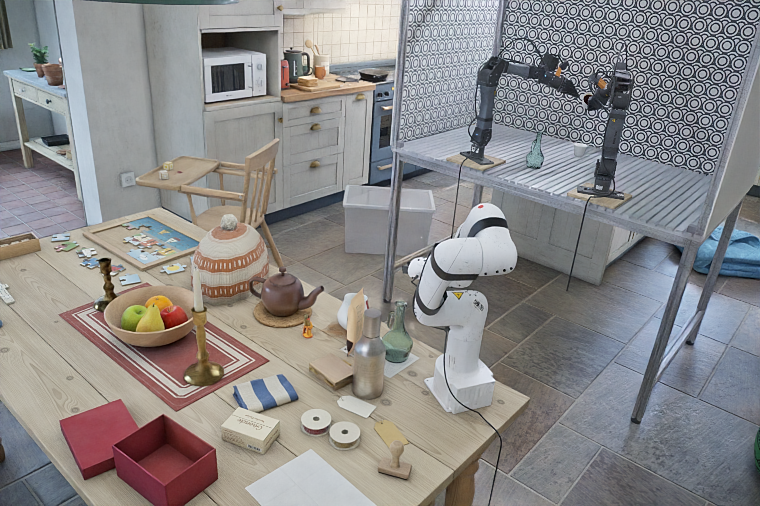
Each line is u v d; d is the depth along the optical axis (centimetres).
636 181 274.6
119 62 360.7
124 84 367.6
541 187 256.8
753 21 262.6
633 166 298.2
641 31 294.0
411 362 160.5
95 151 367.7
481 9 322.8
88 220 400.5
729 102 278.3
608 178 244.7
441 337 310.7
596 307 350.1
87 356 153.1
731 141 202.6
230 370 151.8
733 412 269.8
